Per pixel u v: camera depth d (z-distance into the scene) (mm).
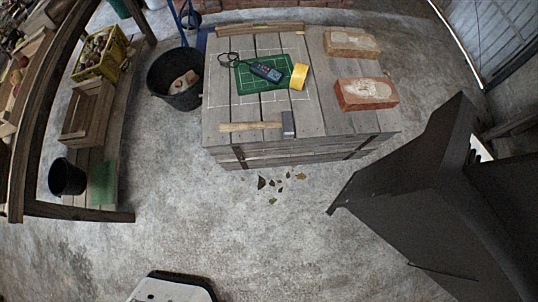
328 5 1564
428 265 731
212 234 1074
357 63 858
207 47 878
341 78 756
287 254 1048
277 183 1156
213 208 1115
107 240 1036
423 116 1288
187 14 1327
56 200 1088
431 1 1744
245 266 1028
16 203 322
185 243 1056
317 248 1056
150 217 1091
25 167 379
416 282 970
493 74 1172
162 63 1135
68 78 1412
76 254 987
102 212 801
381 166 773
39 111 467
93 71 1009
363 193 755
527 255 249
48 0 395
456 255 440
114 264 994
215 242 1062
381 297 958
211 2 1442
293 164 1159
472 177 333
